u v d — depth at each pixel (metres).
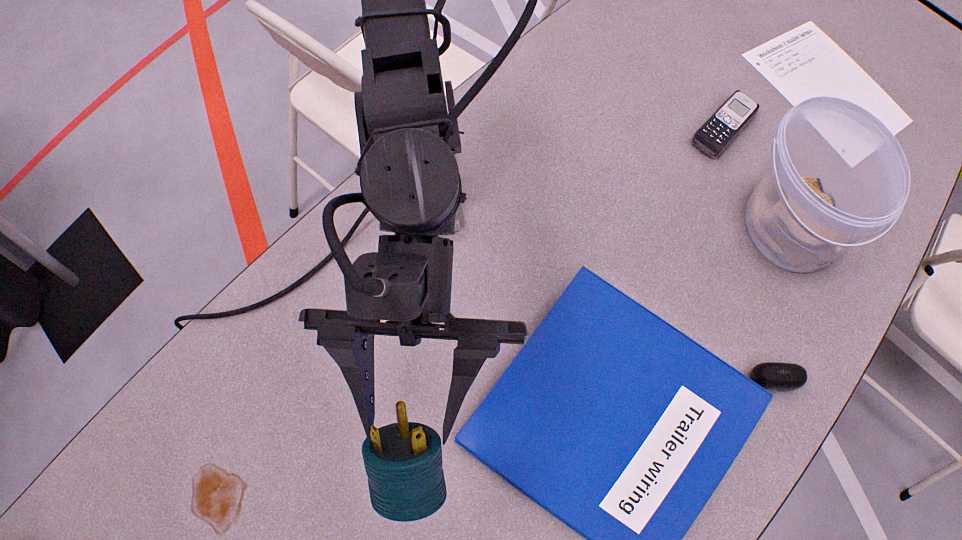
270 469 0.731
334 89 1.361
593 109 0.946
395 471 0.422
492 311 0.811
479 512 0.706
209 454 0.738
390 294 0.360
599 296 0.764
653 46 1.002
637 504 0.680
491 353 0.426
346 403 0.765
